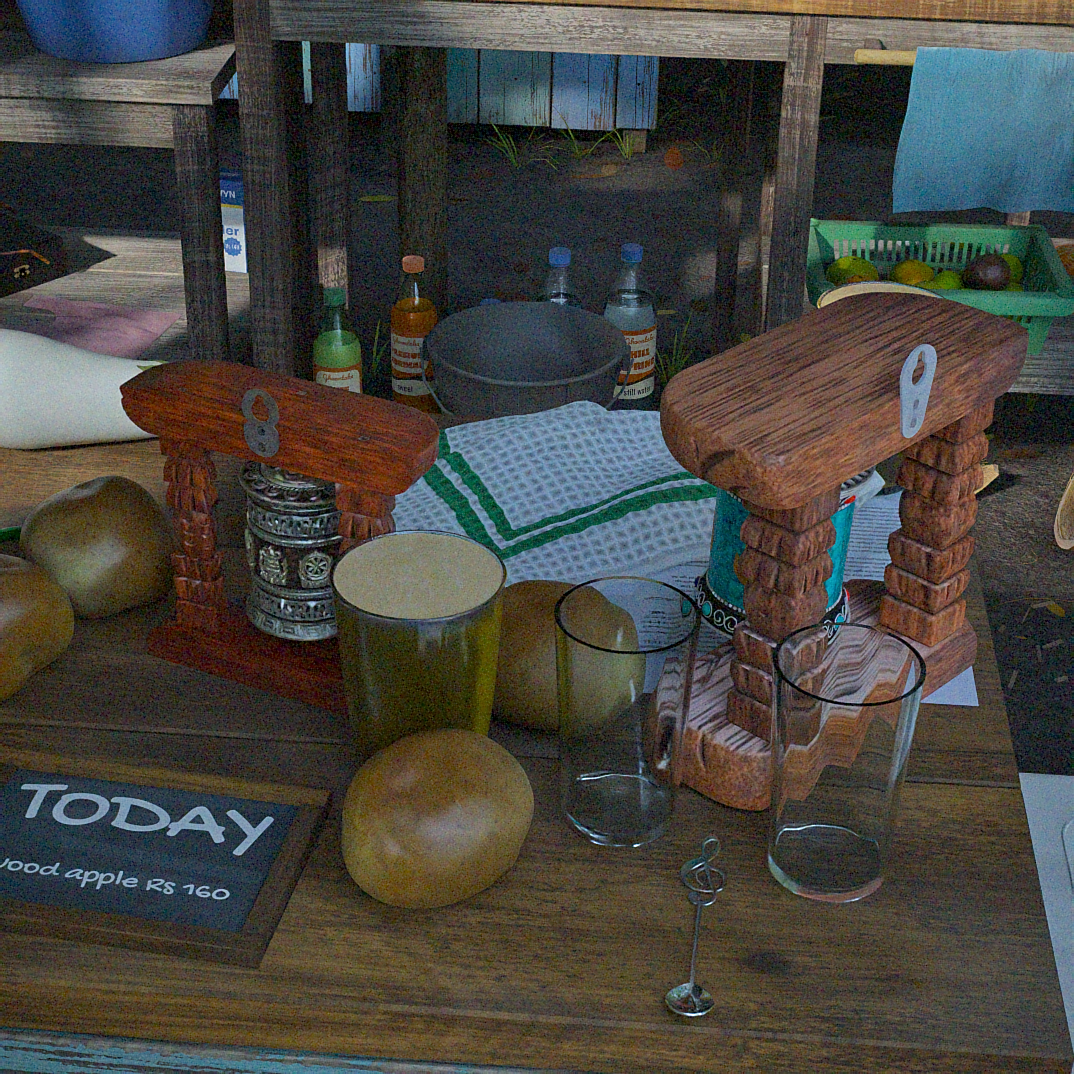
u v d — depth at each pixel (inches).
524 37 101.80
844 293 49.86
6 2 116.05
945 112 99.19
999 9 98.63
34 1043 36.05
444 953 35.98
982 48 100.09
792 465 35.79
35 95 105.03
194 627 43.28
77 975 35.34
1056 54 97.94
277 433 39.53
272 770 40.54
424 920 36.73
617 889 37.56
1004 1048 34.18
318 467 39.48
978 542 120.14
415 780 36.02
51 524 43.77
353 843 35.82
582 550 46.96
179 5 105.69
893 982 35.52
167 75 104.88
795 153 103.49
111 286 123.95
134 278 125.08
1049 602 114.27
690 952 36.11
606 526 47.48
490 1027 34.83
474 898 37.28
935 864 38.34
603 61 173.55
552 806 39.68
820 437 36.20
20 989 35.34
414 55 126.11
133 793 39.36
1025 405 136.05
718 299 131.34
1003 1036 34.42
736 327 146.25
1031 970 35.85
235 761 40.78
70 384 50.71
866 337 39.95
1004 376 40.35
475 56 174.30
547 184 170.86
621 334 118.98
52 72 105.01
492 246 158.78
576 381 113.82
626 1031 34.61
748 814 39.56
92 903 36.56
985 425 40.63
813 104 102.17
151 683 43.11
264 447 39.88
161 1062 36.01
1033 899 37.51
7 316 119.88
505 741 41.51
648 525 47.64
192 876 37.25
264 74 103.86
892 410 37.63
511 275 153.84
